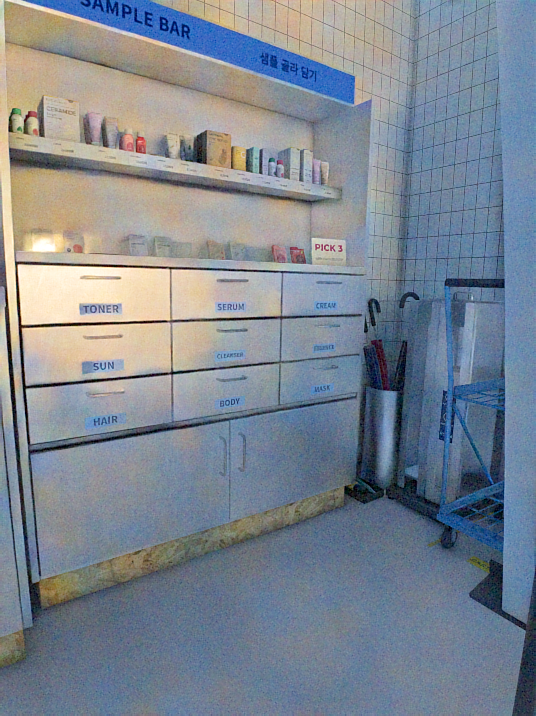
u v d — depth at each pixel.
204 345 1.346
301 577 1.415
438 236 2.115
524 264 0.277
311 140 1.852
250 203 1.737
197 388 1.354
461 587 1.371
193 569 1.443
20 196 1.302
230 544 1.579
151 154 1.395
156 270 1.229
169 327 1.275
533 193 0.261
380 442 2.021
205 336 1.343
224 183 1.587
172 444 1.335
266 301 1.447
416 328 1.831
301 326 1.543
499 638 1.163
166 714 0.939
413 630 1.194
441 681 1.032
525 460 0.314
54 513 1.170
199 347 1.338
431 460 1.815
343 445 1.750
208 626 1.199
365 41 1.959
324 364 1.629
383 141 2.108
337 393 1.688
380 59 2.023
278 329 1.490
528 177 0.260
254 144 1.707
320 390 1.637
